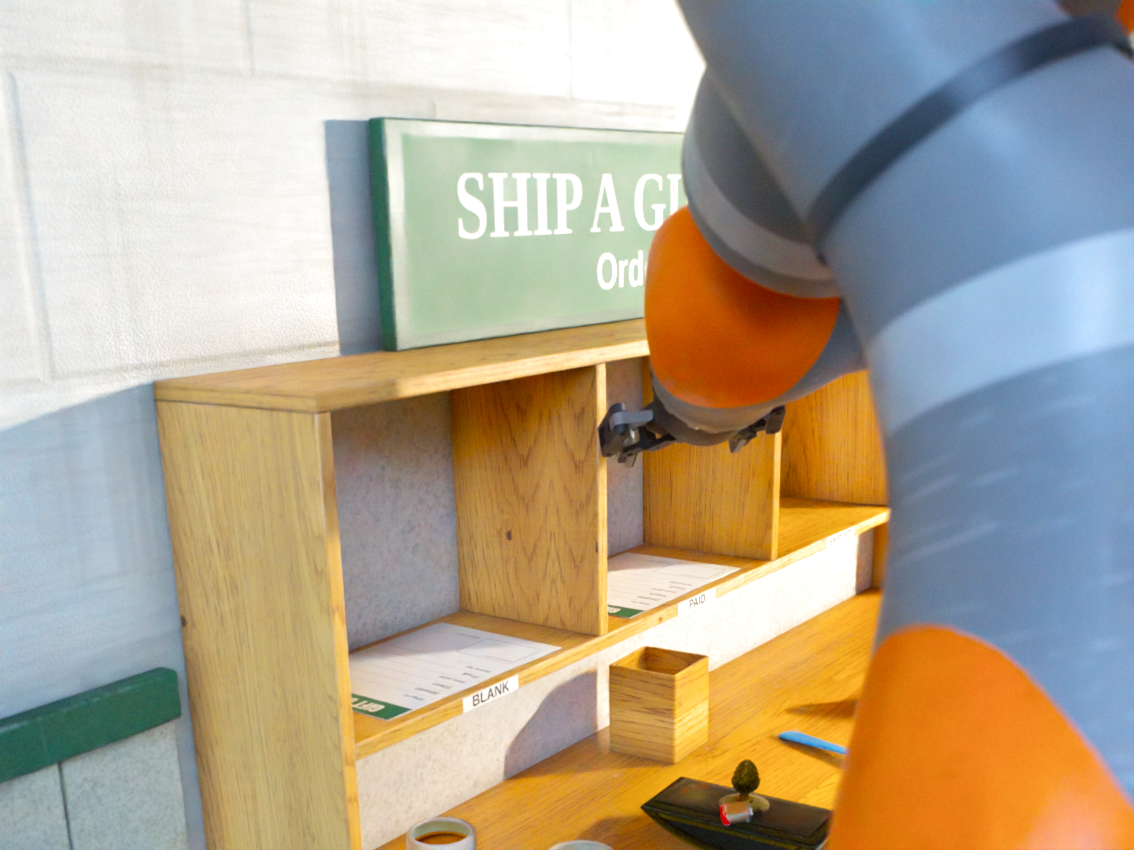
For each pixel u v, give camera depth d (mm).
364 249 1117
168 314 976
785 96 440
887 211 425
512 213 1209
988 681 380
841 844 416
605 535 1166
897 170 417
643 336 1194
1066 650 370
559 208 1261
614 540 1474
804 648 1777
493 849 1238
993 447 401
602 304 1342
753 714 1549
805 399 1696
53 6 865
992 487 399
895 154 415
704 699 1451
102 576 970
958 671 389
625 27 1344
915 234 418
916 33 406
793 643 1799
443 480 1233
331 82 1058
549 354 1063
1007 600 385
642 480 1498
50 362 908
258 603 964
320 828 990
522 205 1218
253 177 1015
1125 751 358
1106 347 385
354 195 1098
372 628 1192
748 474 1413
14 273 876
